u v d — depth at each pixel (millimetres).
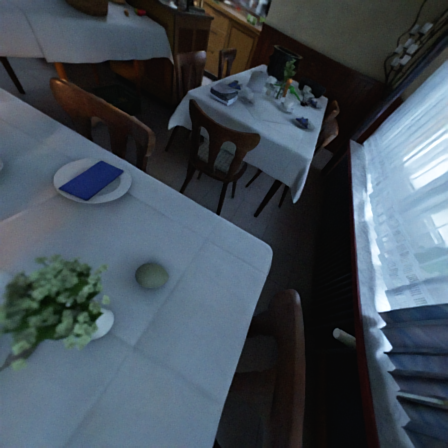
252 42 3088
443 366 587
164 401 366
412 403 592
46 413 325
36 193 531
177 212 637
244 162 1460
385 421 604
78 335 234
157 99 2516
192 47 2244
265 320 572
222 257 588
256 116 1349
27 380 339
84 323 241
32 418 320
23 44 1163
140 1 1908
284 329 495
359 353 716
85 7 1389
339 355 1109
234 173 1264
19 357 348
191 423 361
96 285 249
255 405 459
